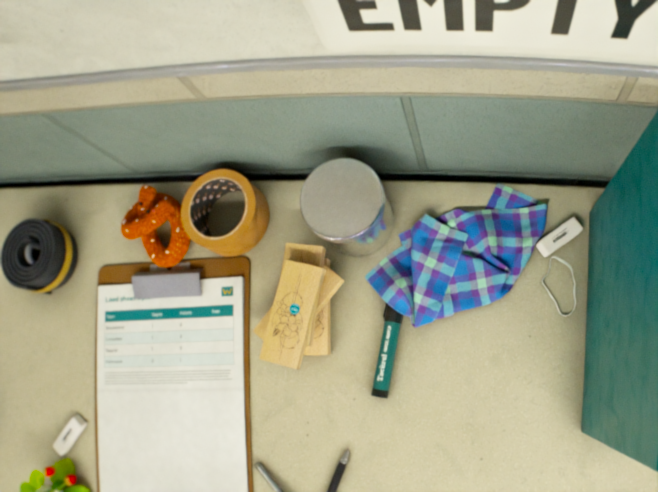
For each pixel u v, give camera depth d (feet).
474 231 2.226
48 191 2.303
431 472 2.141
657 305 1.304
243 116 1.778
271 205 2.283
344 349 2.204
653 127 1.388
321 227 1.936
